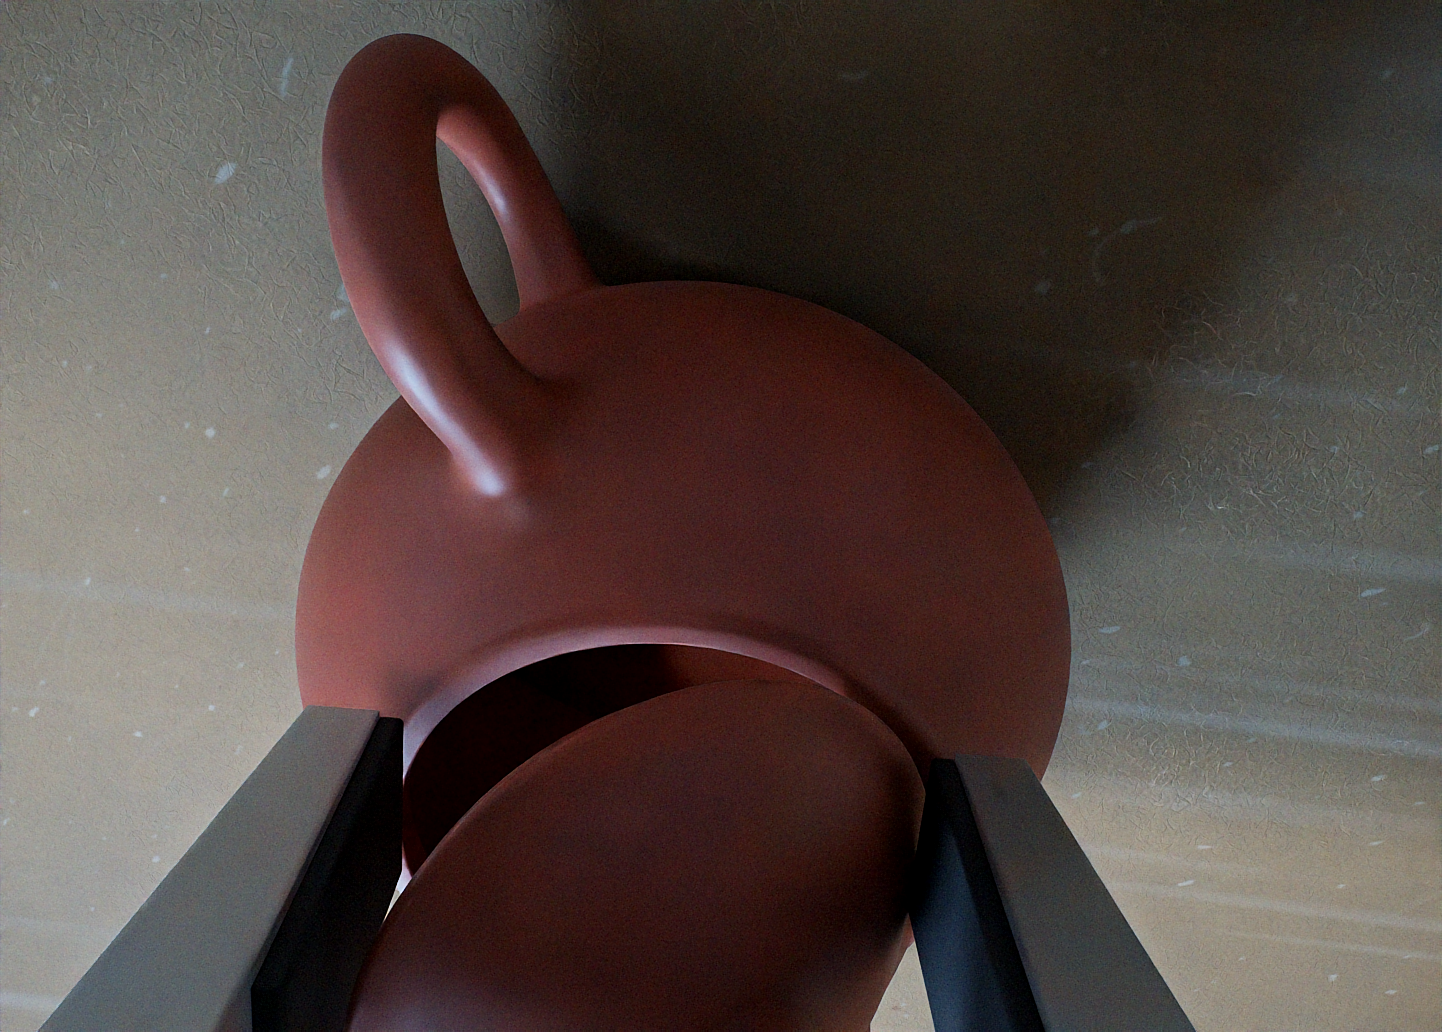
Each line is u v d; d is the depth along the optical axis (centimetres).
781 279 14.1
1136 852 18.7
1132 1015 7.9
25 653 17.4
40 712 18.0
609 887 8.8
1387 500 15.3
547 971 8.7
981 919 8.8
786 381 11.3
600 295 12.5
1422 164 13.1
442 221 9.6
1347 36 12.5
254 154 13.5
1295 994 20.3
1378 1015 20.5
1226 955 19.9
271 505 16.0
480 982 8.7
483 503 10.9
